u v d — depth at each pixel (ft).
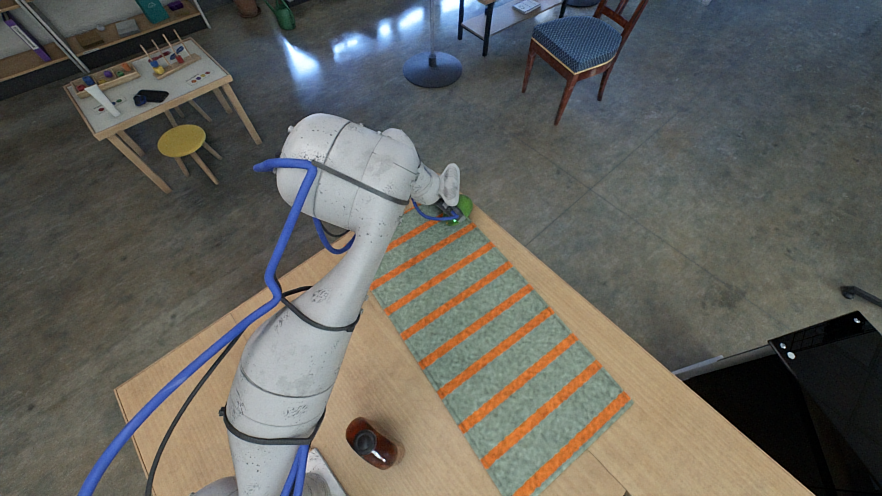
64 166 7.345
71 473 4.557
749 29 10.341
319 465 2.133
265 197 6.949
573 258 6.273
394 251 2.942
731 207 6.894
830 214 6.820
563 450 2.199
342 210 0.926
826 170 7.424
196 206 6.823
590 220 6.709
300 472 1.017
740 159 7.576
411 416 2.306
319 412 1.101
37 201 6.861
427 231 3.049
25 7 7.721
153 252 6.282
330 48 9.685
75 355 5.336
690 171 7.384
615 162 7.506
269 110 8.314
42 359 5.302
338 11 10.731
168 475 2.129
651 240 6.482
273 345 0.981
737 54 9.660
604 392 2.378
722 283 6.035
